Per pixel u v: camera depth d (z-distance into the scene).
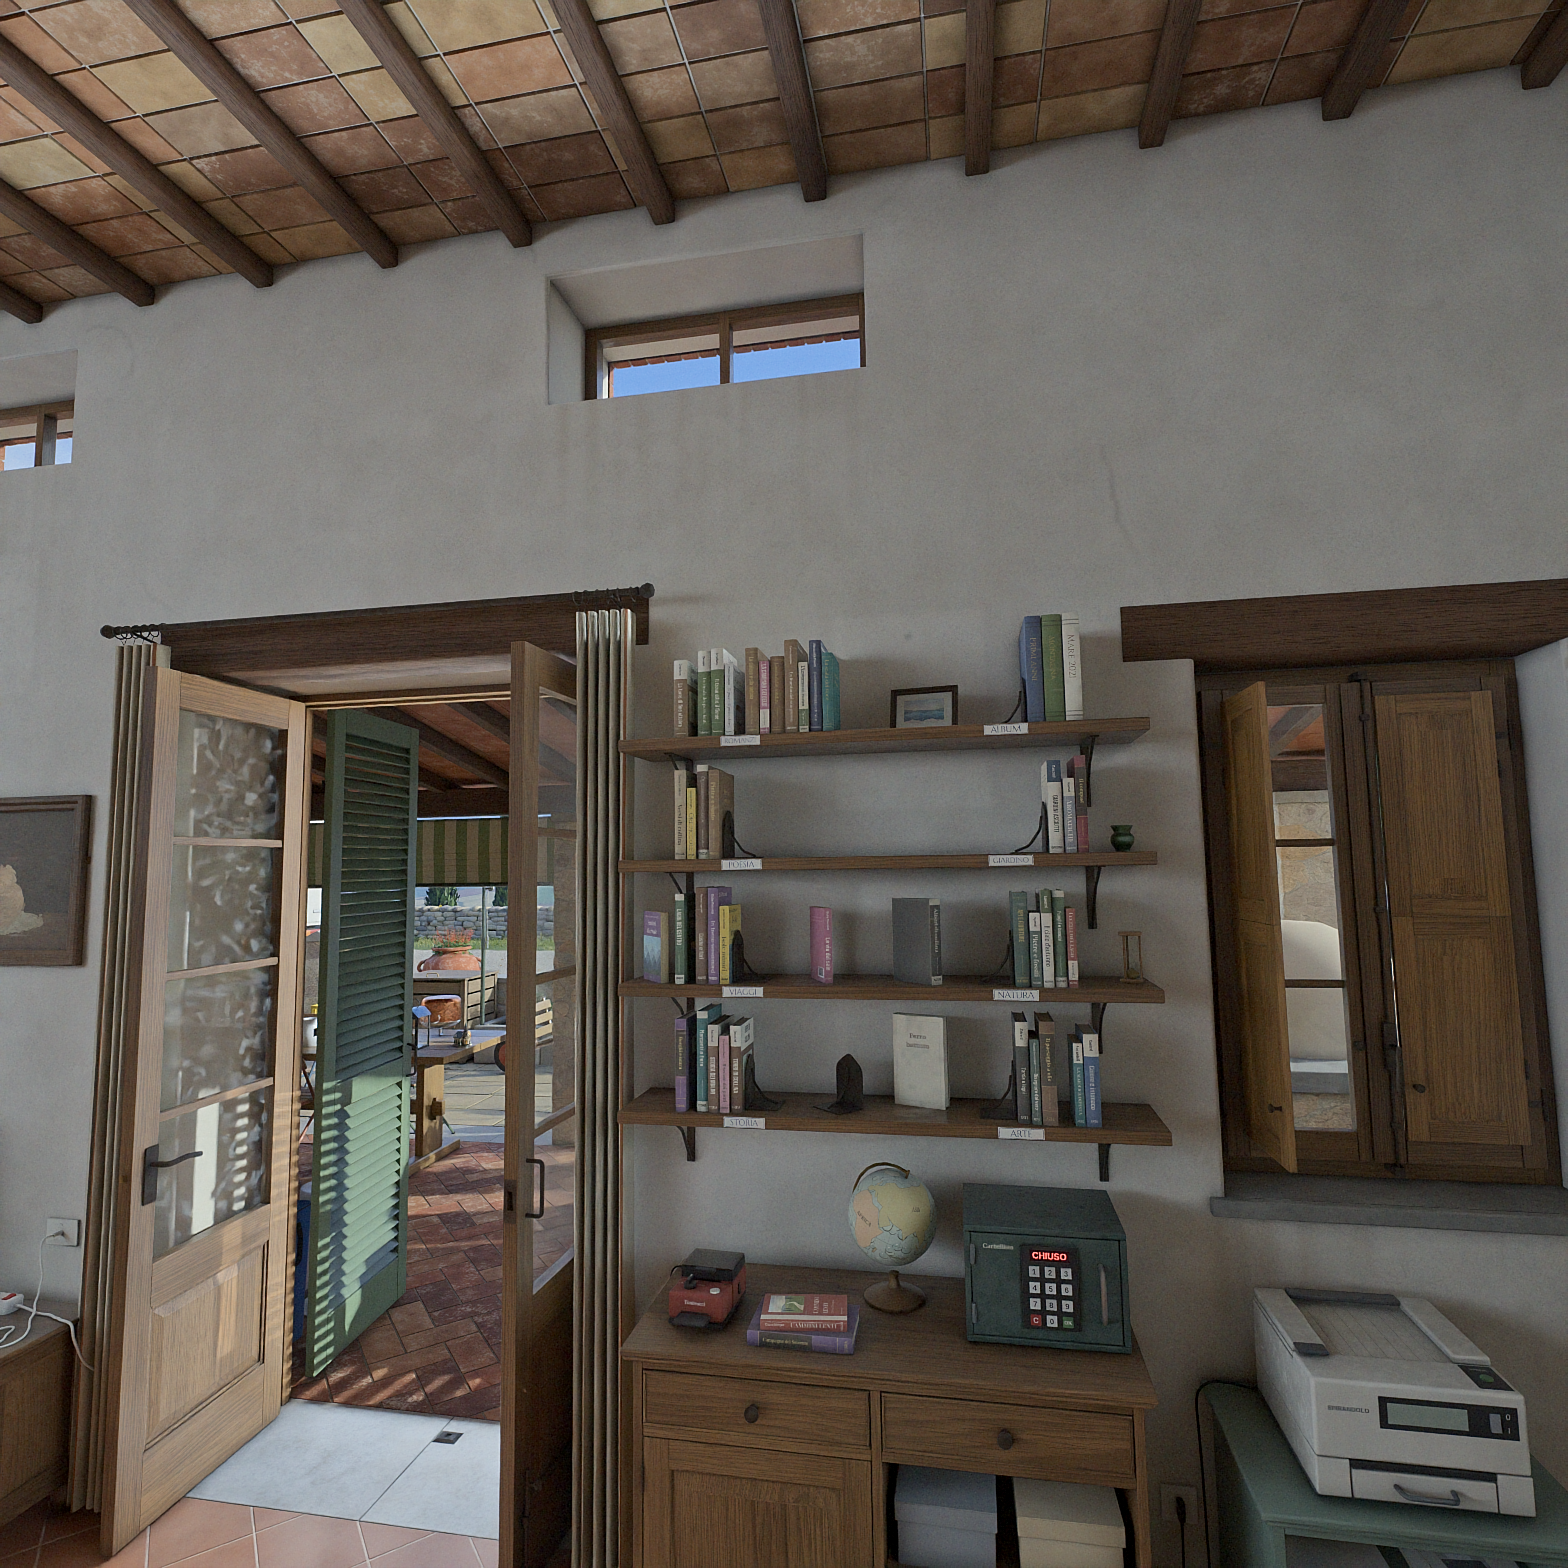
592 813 2.483
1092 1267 1.943
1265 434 2.354
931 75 2.318
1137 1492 1.780
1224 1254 2.201
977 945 2.378
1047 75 2.323
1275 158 2.412
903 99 2.387
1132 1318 2.227
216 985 2.952
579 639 2.534
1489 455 2.247
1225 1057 2.383
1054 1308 1.941
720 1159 2.457
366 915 3.714
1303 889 5.287
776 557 2.581
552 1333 2.468
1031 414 2.477
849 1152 2.393
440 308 2.871
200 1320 2.748
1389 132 2.362
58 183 2.639
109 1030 2.724
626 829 2.464
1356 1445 1.746
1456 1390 1.725
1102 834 2.343
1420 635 2.236
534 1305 2.364
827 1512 1.891
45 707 3.028
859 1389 1.899
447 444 2.821
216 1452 2.789
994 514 2.472
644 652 2.632
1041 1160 2.300
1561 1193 2.197
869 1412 1.889
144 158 2.533
